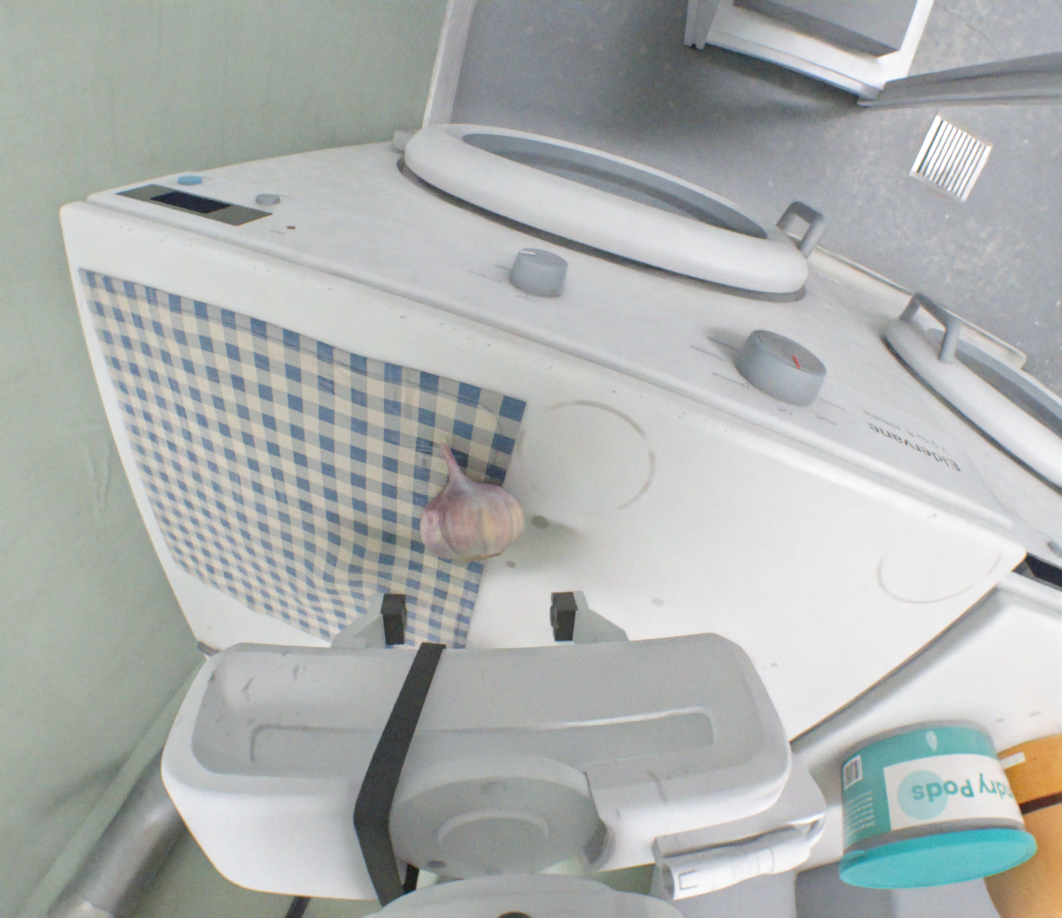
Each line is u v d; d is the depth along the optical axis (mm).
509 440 270
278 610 459
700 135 961
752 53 746
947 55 728
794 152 929
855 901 487
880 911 444
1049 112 711
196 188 325
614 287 363
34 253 336
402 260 293
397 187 450
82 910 400
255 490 357
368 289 256
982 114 765
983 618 266
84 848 515
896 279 1007
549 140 752
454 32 880
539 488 286
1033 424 458
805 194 970
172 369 309
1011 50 677
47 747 467
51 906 397
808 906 552
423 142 486
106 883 439
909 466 262
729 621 313
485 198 425
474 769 112
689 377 266
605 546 300
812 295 567
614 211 404
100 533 521
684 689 158
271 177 397
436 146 465
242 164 417
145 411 344
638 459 260
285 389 291
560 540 305
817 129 890
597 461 267
